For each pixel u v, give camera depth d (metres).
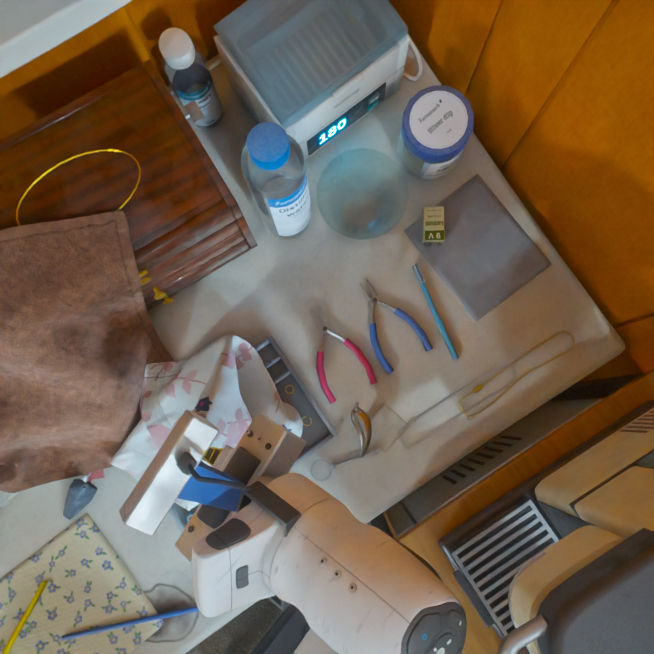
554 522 0.595
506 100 0.687
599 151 0.595
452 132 0.685
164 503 0.436
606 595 0.368
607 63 0.525
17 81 0.660
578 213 0.686
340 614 0.408
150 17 0.685
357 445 0.723
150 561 0.711
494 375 0.730
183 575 0.709
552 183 0.698
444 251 0.746
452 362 0.733
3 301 0.578
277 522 0.456
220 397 0.645
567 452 0.663
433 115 0.687
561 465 0.636
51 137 0.599
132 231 0.589
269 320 0.740
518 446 0.802
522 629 0.380
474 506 0.657
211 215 0.593
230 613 0.706
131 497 0.439
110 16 0.654
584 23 0.524
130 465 0.695
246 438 0.542
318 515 0.458
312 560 0.435
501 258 0.745
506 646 0.381
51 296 0.577
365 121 0.766
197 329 0.739
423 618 0.393
